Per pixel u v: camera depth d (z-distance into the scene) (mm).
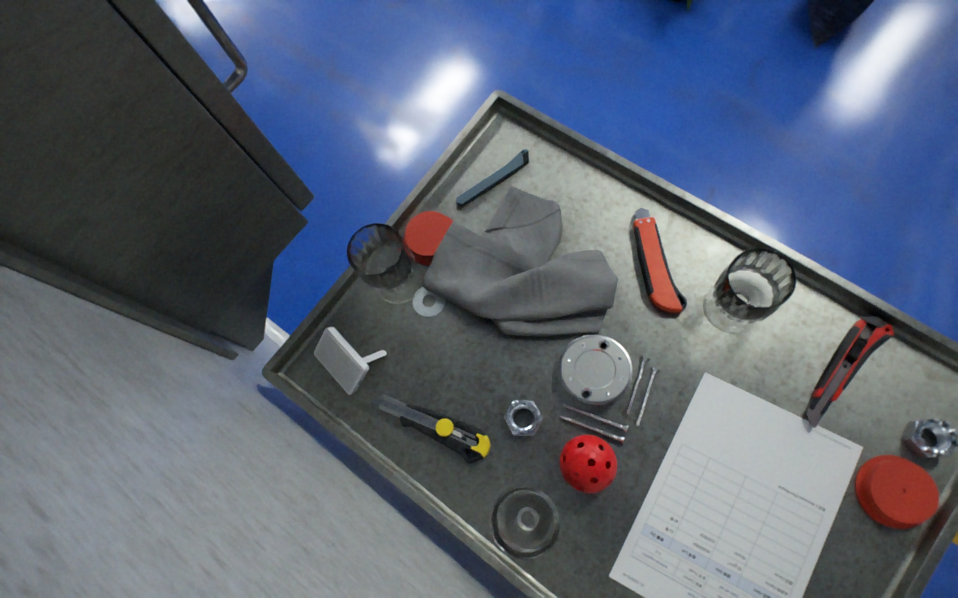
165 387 580
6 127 528
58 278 612
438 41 1912
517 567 767
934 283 1500
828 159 1632
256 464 563
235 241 857
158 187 696
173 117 657
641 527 763
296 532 478
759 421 783
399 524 748
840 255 1550
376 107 1868
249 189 818
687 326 832
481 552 754
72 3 512
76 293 641
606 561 757
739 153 1669
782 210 1606
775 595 722
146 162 663
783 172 1637
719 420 790
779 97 1705
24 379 380
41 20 503
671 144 1704
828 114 1671
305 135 1869
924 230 1542
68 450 340
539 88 1814
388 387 859
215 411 626
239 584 342
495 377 844
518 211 914
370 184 1789
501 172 927
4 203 564
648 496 773
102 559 273
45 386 393
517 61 1852
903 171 1595
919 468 721
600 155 904
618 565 754
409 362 866
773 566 732
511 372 843
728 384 802
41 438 331
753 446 775
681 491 770
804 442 769
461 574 744
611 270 857
